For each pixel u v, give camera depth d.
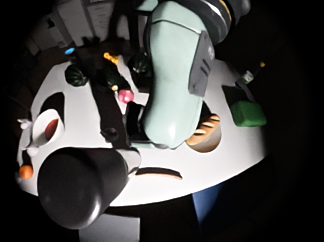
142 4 0.291
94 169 0.053
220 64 0.605
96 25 1.415
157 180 0.264
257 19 0.814
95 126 0.312
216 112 0.402
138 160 0.217
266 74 1.011
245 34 1.146
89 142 0.285
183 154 0.308
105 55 0.431
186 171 0.285
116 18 1.403
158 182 0.262
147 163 0.284
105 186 0.053
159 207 0.732
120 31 1.683
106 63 0.451
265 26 0.752
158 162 0.289
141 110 0.110
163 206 0.739
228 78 0.540
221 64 0.608
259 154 0.334
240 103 0.357
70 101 0.340
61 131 0.258
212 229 0.358
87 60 0.466
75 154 0.053
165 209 0.727
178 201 0.772
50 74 0.397
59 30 1.288
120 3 1.152
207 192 0.467
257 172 0.946
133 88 0.404
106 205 0.051
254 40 1.030
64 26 1.410
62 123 0.269
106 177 0.059
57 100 0.333
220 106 0.421
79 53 1.593
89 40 1.630
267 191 0.810
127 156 0.138
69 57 0.330
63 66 0.432
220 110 0.411
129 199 0.230
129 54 0.518
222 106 0.423
